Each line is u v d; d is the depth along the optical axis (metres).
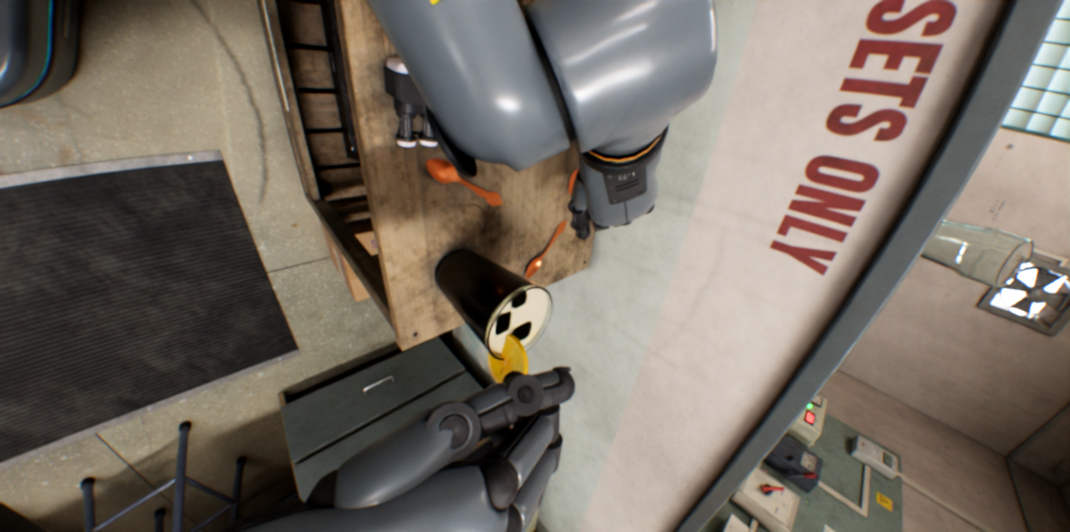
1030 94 1.233
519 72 0.116
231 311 0.821
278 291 0.889
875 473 1.449
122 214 0.598
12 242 0.490
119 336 0.667
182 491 0.710
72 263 0.567
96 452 0.704
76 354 0.618
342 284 1.016
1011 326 1.428
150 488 0.828
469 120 0.125
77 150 0.515
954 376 1.664
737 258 0.409
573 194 0.289
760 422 0.438
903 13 0.235
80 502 0.707
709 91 0.375
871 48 0.258
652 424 0.614
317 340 1.032
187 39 0.564
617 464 0.737
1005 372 1.481
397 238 0.315
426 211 0.325
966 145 0.221
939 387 1.730
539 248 0.481
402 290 0.344
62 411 0.628
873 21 0.251
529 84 0.119
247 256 0.799
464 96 0.119
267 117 0.713
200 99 0.618
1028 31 0.175
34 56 0.339
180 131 0.616
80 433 0.666
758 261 0.391
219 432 0.918
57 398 0.615
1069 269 1.206
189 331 0.768
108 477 0.740
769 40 0.315
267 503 1.138
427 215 0.327
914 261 0.268
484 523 0.106
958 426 1.692
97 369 0.655
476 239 0.388
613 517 0.819
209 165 0.673
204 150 0.657
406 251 0.328
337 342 1.086
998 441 1.552
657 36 0.108
